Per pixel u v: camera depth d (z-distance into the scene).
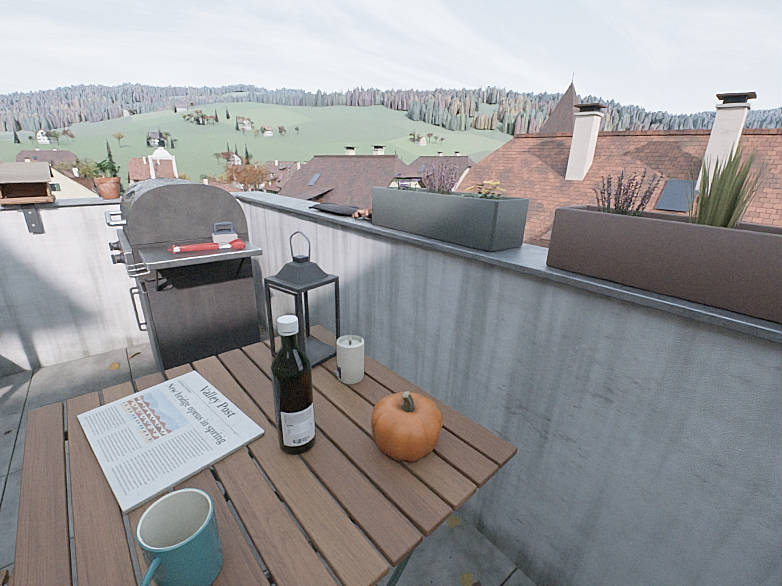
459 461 0.620
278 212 2.092
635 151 11.567
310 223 1.798
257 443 0.646
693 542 0.721
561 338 0.872
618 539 0.852
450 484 0.574
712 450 0.667
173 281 1.553
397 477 0.584
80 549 0.450
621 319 0.754
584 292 0.805
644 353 0.732
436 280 1.174
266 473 0.587
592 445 0.861
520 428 1.025
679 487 0.725
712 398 0.653
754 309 0.593
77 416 0.681
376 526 0.502
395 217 1.295
